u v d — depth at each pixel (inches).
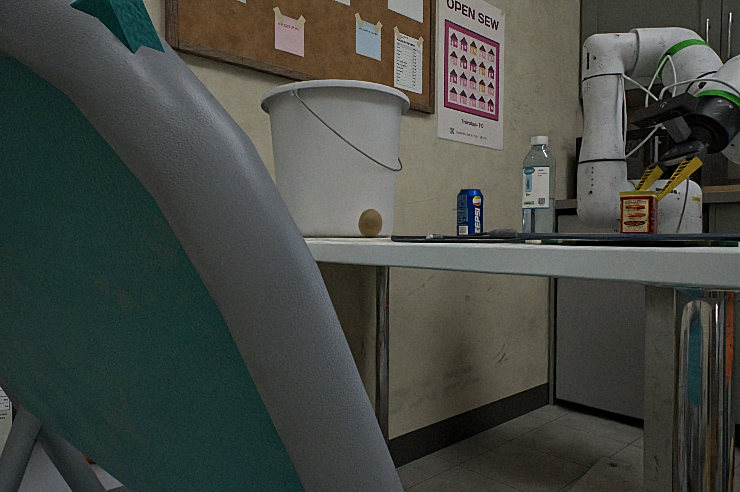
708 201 73.49
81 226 5.34
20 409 16.71
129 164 3.85
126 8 3.69
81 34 3.70
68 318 6.66
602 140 54.94
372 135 38.06
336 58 58.49
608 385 84.67
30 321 7.78
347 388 4.31
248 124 51.91
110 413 7.49
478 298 78.61
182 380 5.78
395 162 40.69
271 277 3.83
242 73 51.37
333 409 4.25
